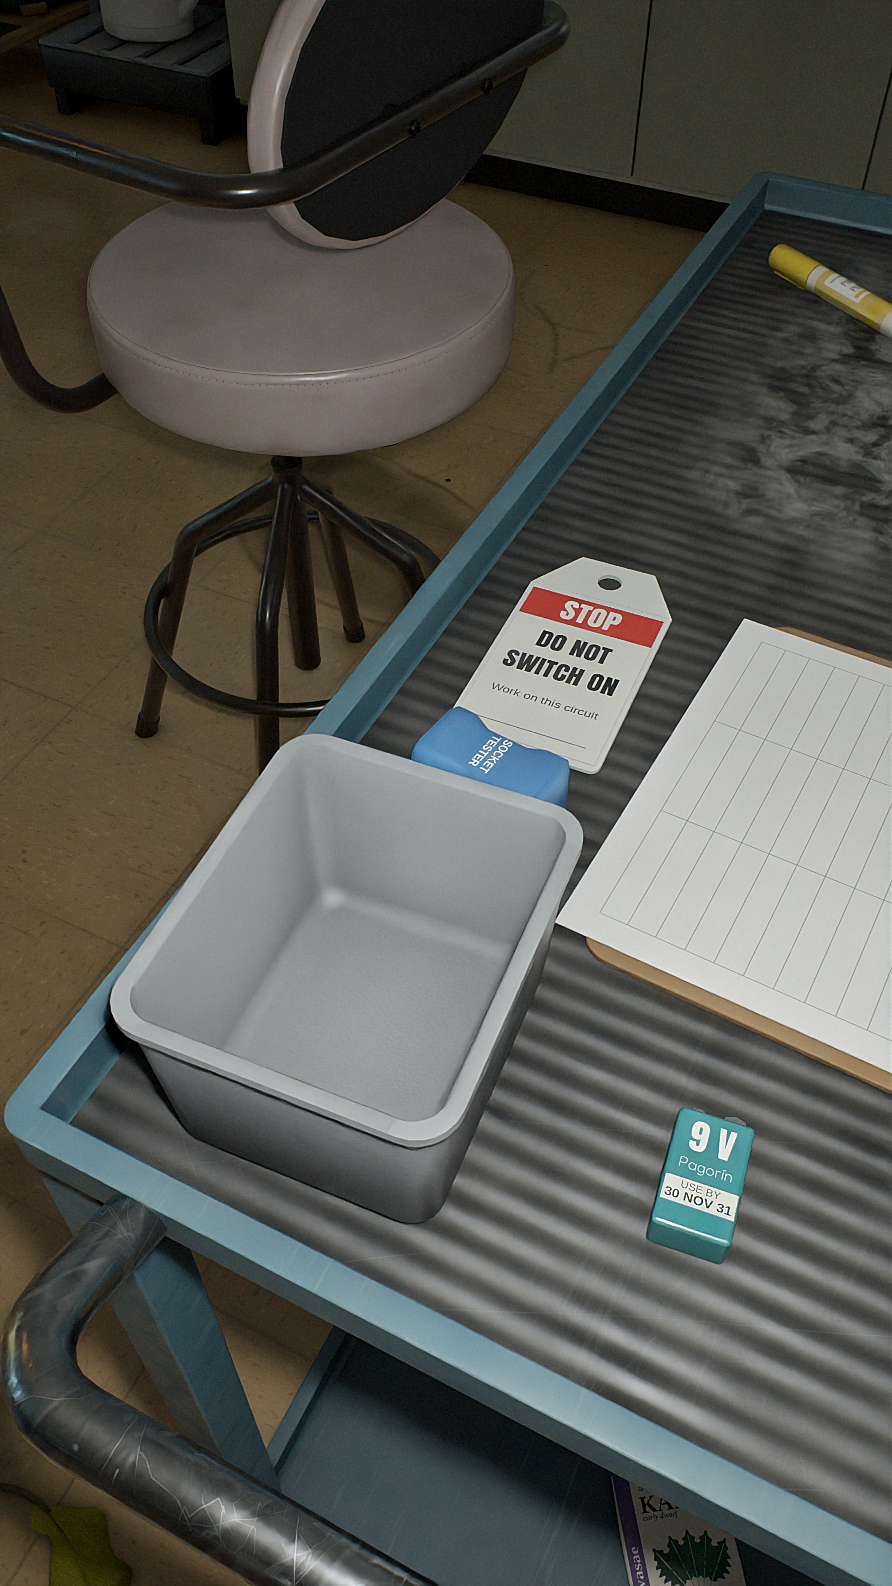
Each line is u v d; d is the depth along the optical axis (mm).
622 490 706
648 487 708
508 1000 382
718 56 2422
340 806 473
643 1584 880
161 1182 409
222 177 861
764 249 905
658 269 2639
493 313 1113
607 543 673
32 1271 1230
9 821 1616
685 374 790
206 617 1886
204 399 1067
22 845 1590
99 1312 1204
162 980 402
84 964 1470
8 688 1782
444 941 495
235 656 1828
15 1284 1221
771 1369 392
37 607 1900
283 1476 928
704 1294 408
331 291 1108
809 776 555
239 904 441
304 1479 928
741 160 2532
